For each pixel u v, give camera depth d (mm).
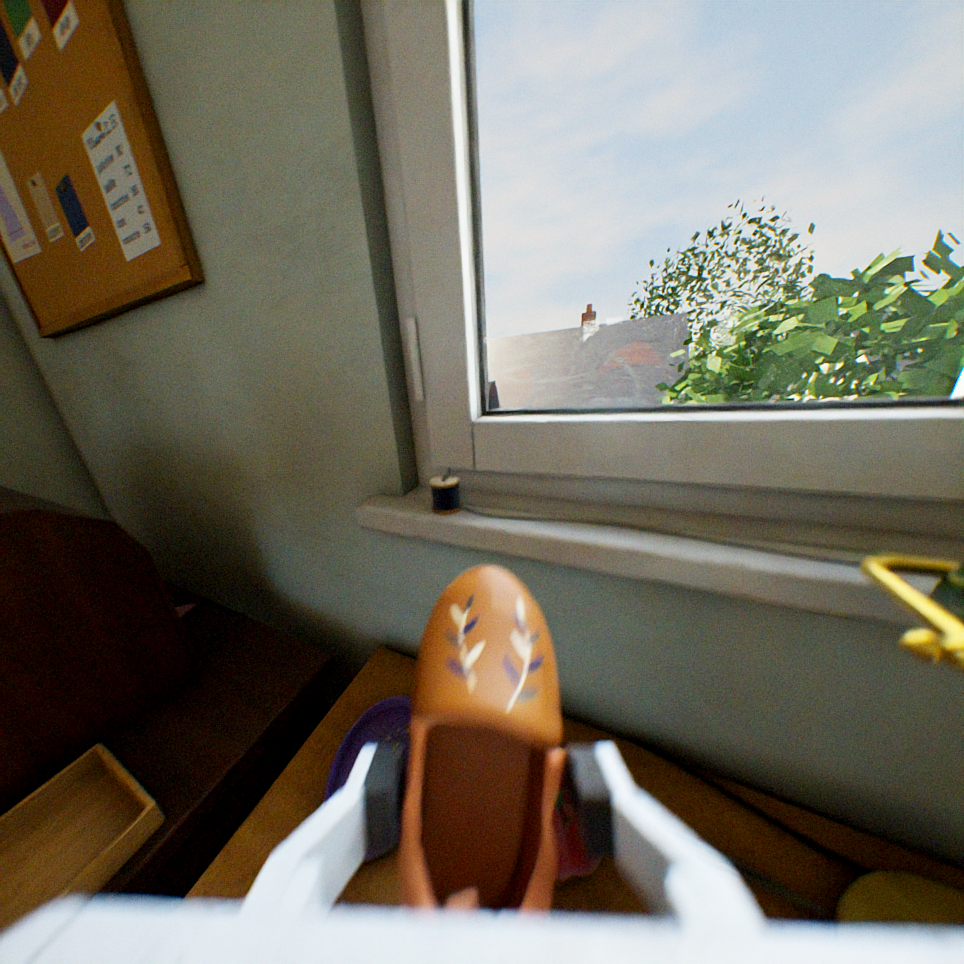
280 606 595
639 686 313
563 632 331
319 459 408
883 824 256
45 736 303
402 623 447
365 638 502
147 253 403
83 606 320
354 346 326
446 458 336
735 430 223
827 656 234
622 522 266
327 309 325
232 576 644
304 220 303
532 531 262
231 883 253
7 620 278
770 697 262
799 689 250
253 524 537
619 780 87
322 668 421
